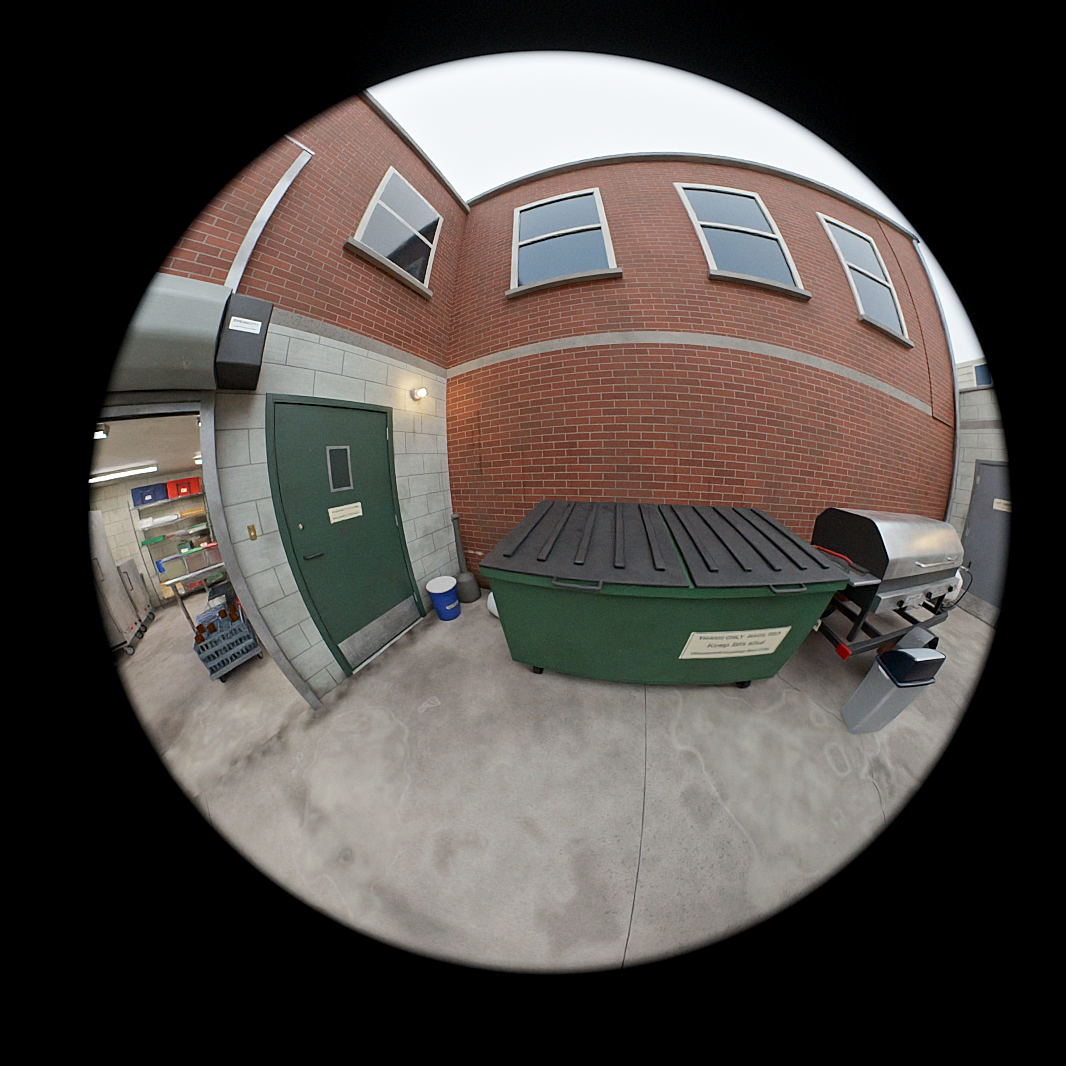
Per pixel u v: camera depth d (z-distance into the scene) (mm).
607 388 1547
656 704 936
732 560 740
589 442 1699
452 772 561
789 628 599
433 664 1275
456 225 1235
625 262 1147
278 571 653
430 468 1931
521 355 1674
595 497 1789
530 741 787
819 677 598
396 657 1264
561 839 293
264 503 588
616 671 996
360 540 1244
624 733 793
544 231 1199
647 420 1516
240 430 405
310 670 700
